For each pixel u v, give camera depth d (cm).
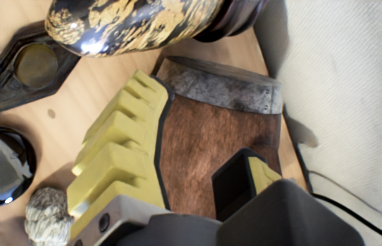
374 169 50.2
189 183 38.5
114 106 14.8
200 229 10.5
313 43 46.9
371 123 46.4
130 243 10.6
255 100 37.2
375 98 43.8
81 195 12.9
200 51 48.6
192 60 44.2
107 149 12.6
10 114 42.1
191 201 38.9
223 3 38.9
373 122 46.0
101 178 12.4
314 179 62.9
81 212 13.1
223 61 50.2
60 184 46.1
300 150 61.6
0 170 40.7
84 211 13.1
